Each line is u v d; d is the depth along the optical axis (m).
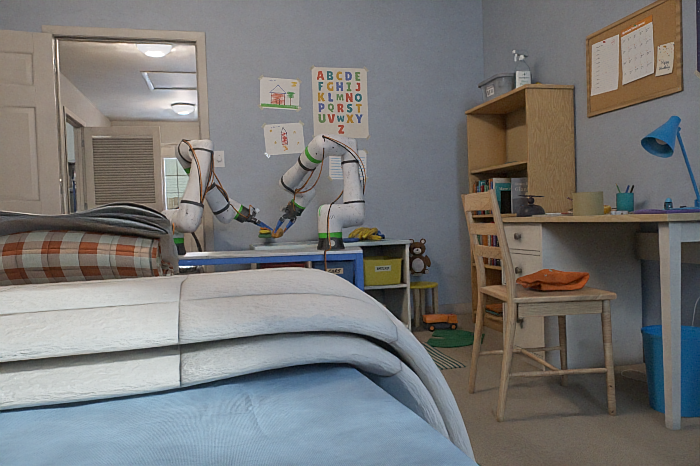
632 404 2.235
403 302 3.769
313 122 4.092
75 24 3.710
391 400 0.547
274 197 4.038
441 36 4.307
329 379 0.636
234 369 0.613
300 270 0.997
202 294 0.720
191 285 0.765
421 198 4.298
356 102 4.163
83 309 0.660
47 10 3.669
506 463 1.746
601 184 3.114
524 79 3.518
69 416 0.554
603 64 3.041
